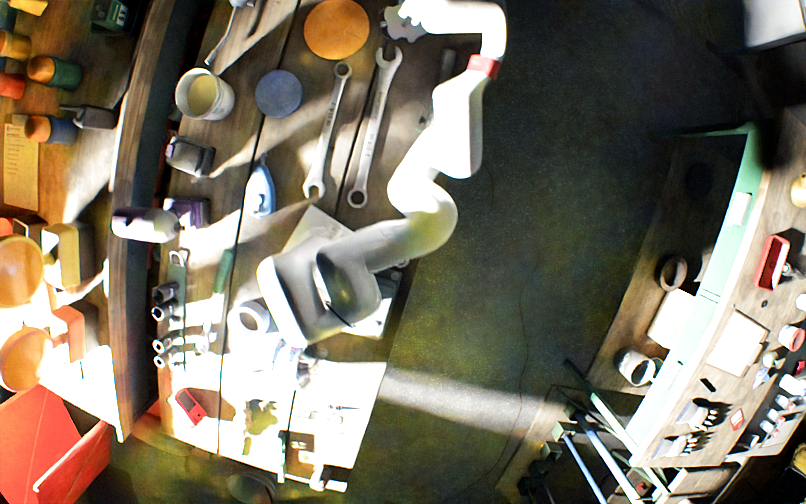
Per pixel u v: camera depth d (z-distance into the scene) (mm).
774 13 981
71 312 739
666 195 1402
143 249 915
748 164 926
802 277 864
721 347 946
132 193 800
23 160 712
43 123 590
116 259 779
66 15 624
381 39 747
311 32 729
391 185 672
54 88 673
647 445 1044
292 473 1046
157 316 810
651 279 1499
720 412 1029
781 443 1216
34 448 839
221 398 970
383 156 814
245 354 931
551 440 1961
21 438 796
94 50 659
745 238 883
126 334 881
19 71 648
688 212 1423
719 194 1403
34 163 716
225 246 856
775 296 915
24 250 553
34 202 744
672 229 1442
